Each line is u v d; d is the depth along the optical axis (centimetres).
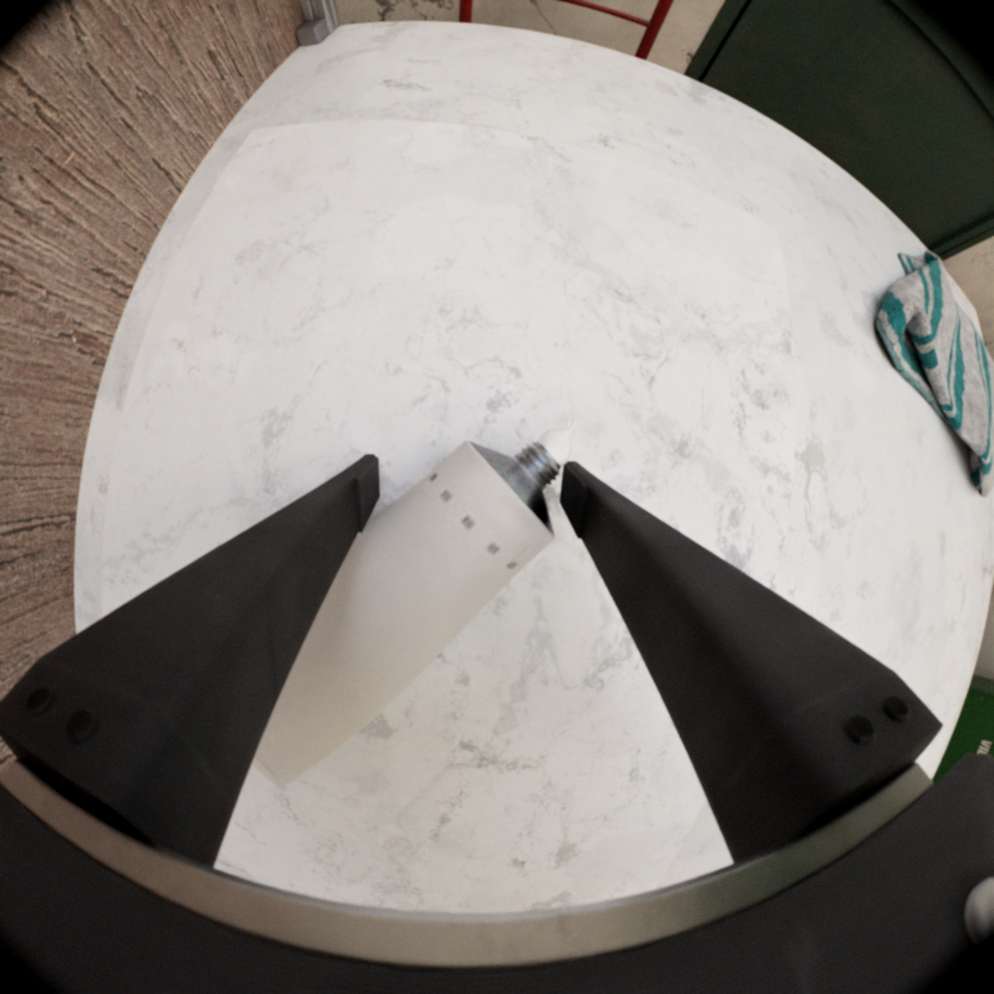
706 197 15.7
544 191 15.1
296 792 13.9
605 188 15.3
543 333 14.9
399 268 14.6
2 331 6.5
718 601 5.2
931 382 16.0
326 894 13.7
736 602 5.2
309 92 14.4
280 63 14.1
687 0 29.6
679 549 6.9
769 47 33.3
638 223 15.3
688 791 15.1
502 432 14.7
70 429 12.1
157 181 11.7
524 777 14.6
